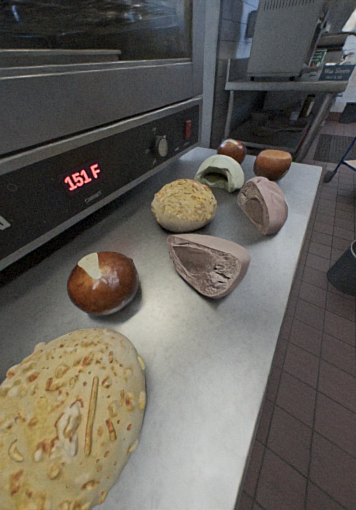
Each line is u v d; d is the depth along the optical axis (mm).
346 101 3530
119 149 243
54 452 78
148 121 267
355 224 1524
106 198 258
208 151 464
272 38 953
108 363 106
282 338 939
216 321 165
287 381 814
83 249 236
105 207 303
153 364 143
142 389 112
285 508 587
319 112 1042
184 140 361
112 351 111
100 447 84
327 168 2271
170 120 304
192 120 357
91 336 119
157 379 137
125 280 157
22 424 83
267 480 627
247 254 148
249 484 623
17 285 201
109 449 86
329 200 1784
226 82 1162
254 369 138
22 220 181
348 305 1044
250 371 138
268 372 137
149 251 229
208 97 1235
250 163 402
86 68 180
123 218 279
